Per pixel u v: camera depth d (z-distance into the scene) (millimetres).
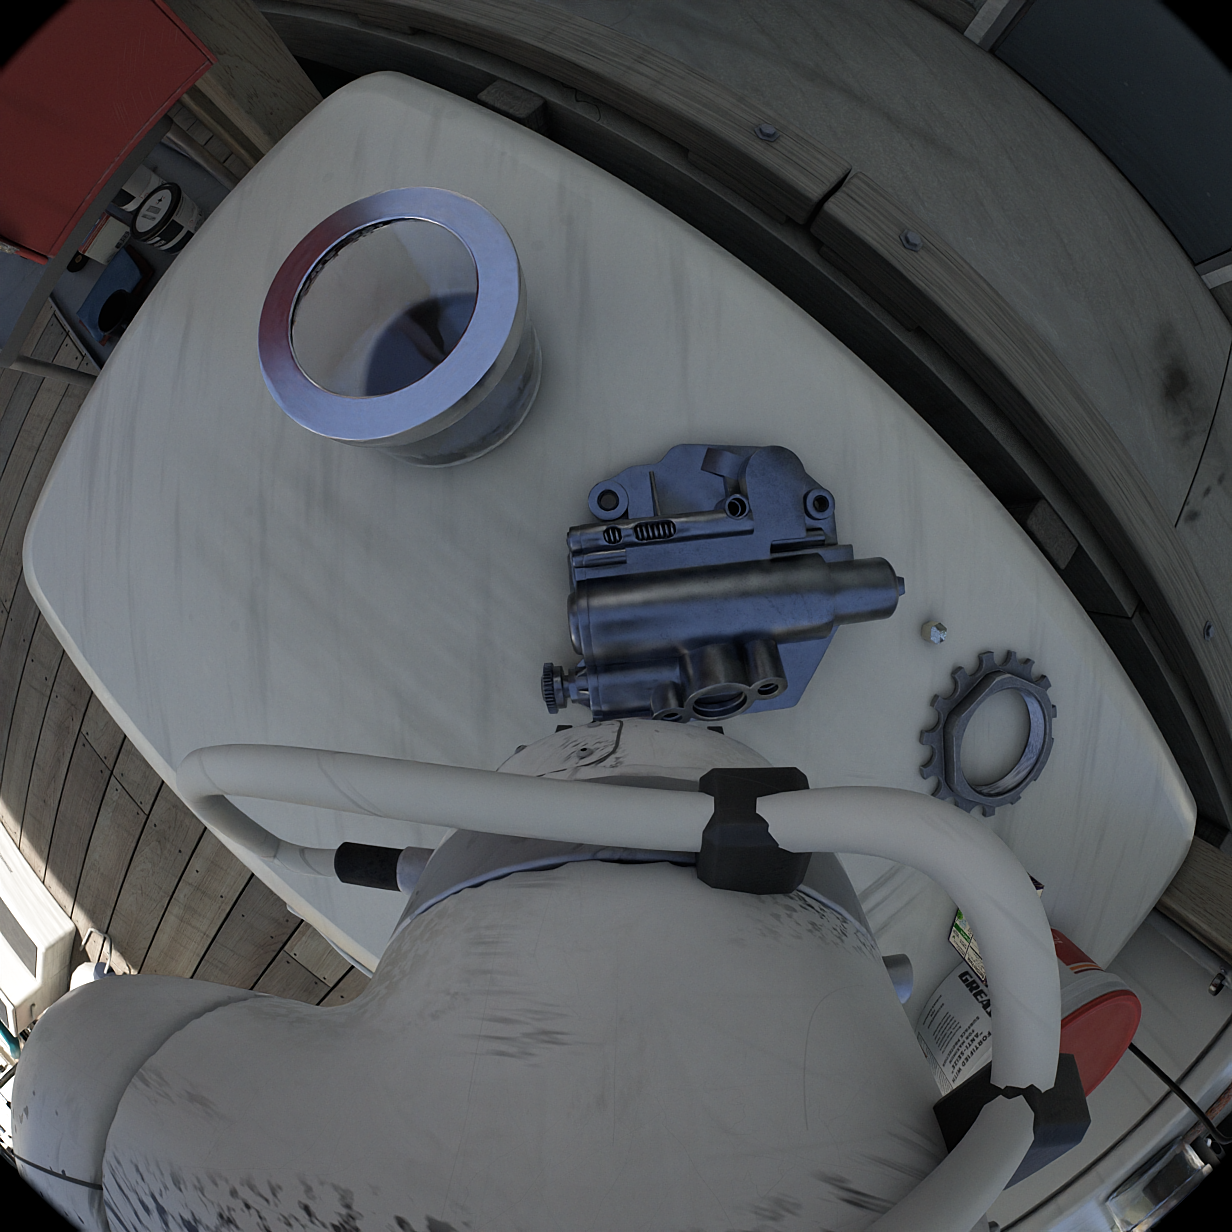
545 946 54
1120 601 1013
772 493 354
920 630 402
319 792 59
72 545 400
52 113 159
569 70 835
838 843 52
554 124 1038
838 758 409
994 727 407
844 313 1045
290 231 381
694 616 341
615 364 390
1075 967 337
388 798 58
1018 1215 295
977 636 402
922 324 914
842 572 350
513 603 402
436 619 403
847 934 64
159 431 393
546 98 946
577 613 343
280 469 395
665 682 359
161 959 1131
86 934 1130
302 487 396
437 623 403
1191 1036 304
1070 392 833
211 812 83
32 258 261
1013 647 403
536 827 59
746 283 389
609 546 352
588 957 52
